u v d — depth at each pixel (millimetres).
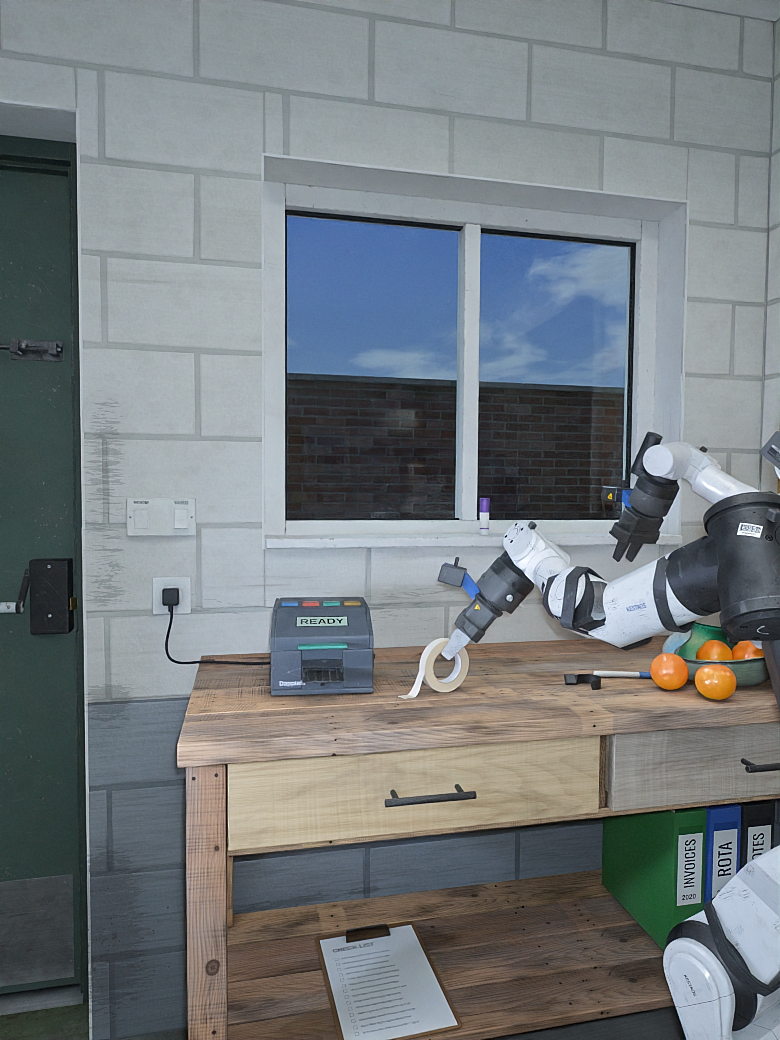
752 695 1271
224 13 1509
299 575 1602
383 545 1622
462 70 1630
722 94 1782
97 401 1490
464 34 1628
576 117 1698
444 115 1627
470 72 1635
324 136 1569
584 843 1799
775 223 1804
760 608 704
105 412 1494
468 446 1811
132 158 1482
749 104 1801
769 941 942
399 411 5407
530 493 5681
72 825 1709
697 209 1782
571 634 1761
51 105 1443
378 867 1679
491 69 1645
